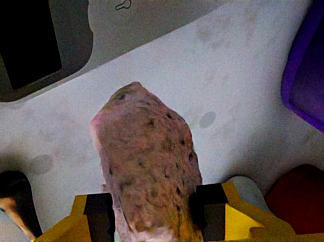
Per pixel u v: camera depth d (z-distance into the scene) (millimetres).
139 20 138
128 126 139
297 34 242
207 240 145
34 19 111
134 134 136
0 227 216
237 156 296
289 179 352
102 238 144
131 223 119
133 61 191
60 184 218
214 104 243
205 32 203
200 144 262
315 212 323
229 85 239
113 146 133
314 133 337
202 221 146
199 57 212
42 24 114
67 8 117
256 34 223
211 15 198
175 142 147
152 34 146
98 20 126
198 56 211
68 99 185
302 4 227
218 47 214
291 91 252
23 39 112
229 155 290
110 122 140
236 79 239
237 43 220
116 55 139
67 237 131
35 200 216
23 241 233
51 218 232
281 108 286
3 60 111
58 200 226
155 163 130
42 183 211
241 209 132
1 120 174
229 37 214
